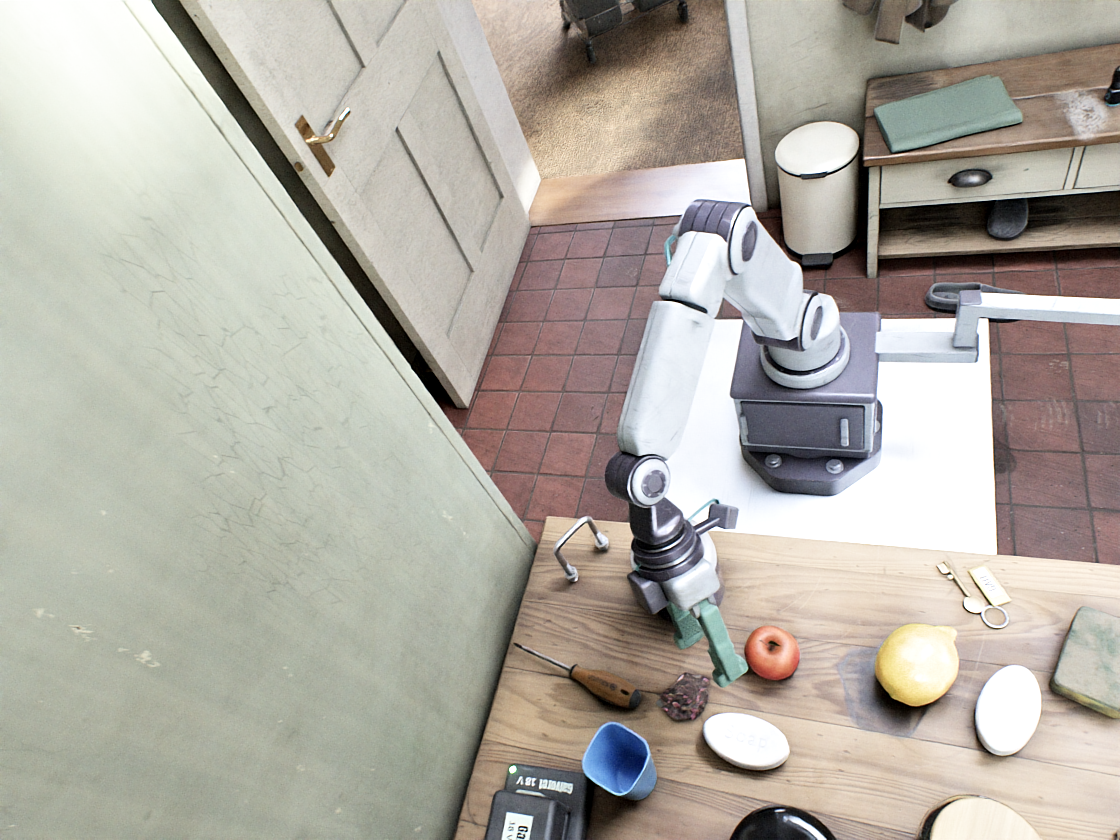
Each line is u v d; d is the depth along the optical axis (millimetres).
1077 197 2180
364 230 2006
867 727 828
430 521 839
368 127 2020
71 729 465
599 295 2688
